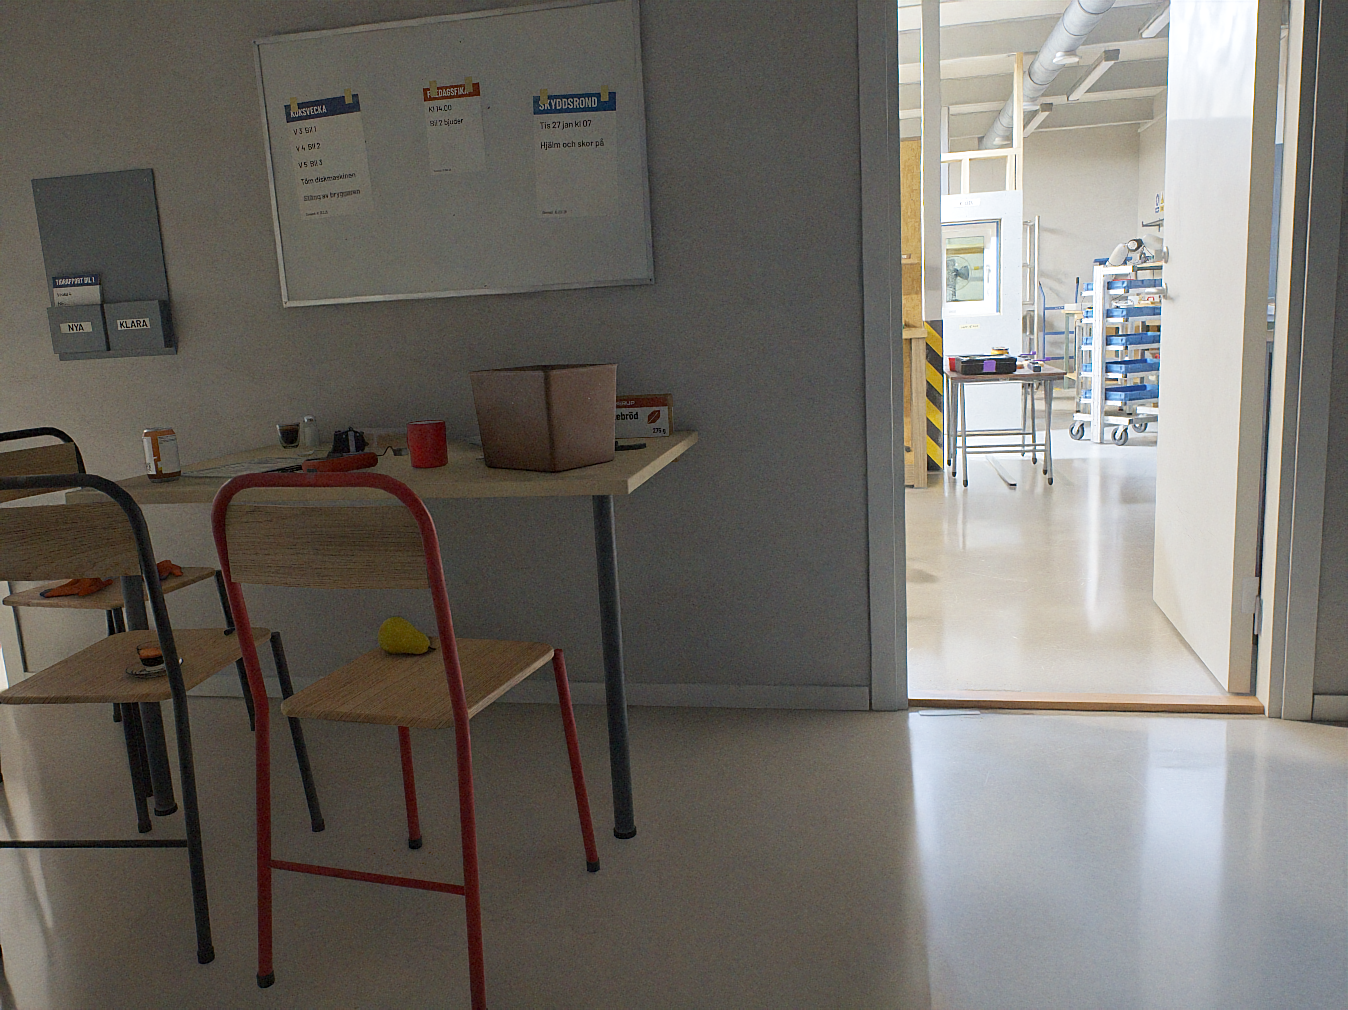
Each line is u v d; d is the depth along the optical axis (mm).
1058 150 11535
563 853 2036
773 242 2507
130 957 1771
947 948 1669
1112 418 6996
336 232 2710
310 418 2711
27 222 2898
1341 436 2340
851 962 1647
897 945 1684
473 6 2544
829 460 2578
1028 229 11674
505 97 2558
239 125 2721
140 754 2384
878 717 2618
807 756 2414
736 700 2732
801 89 2430
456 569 2835
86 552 1640
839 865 1935
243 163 2738
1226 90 2566
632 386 2642
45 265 2905
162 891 1979
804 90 2429
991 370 5593
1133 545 4233
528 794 2300
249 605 2986
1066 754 2348
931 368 6163
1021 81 7471
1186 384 2980
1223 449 2628
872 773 2307
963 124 11168
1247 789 2138
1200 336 2827
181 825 2245
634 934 1755
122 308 2849
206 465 2468
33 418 3013
